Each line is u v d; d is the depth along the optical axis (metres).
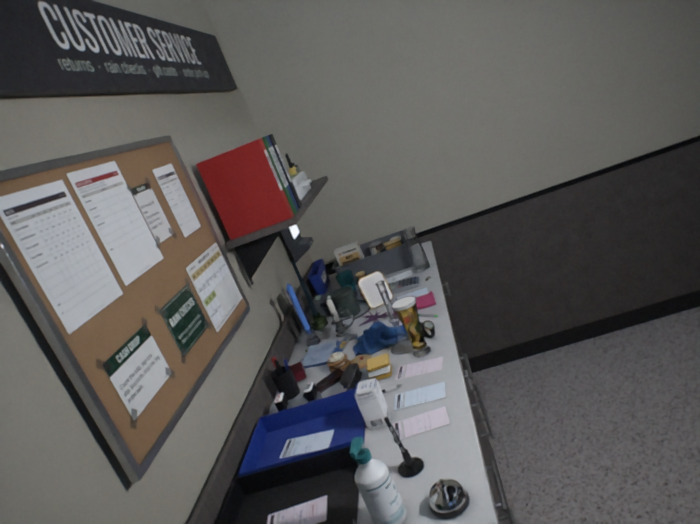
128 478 1.115
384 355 1.737
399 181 2.961
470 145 2.874
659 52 2.670
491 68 2.748
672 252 2.973
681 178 2.847
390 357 1.819
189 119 2.063
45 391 0.985
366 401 1.436
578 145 2.835
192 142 2.018
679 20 2.620
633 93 2.737
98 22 1.518
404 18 2.704
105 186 1.310
